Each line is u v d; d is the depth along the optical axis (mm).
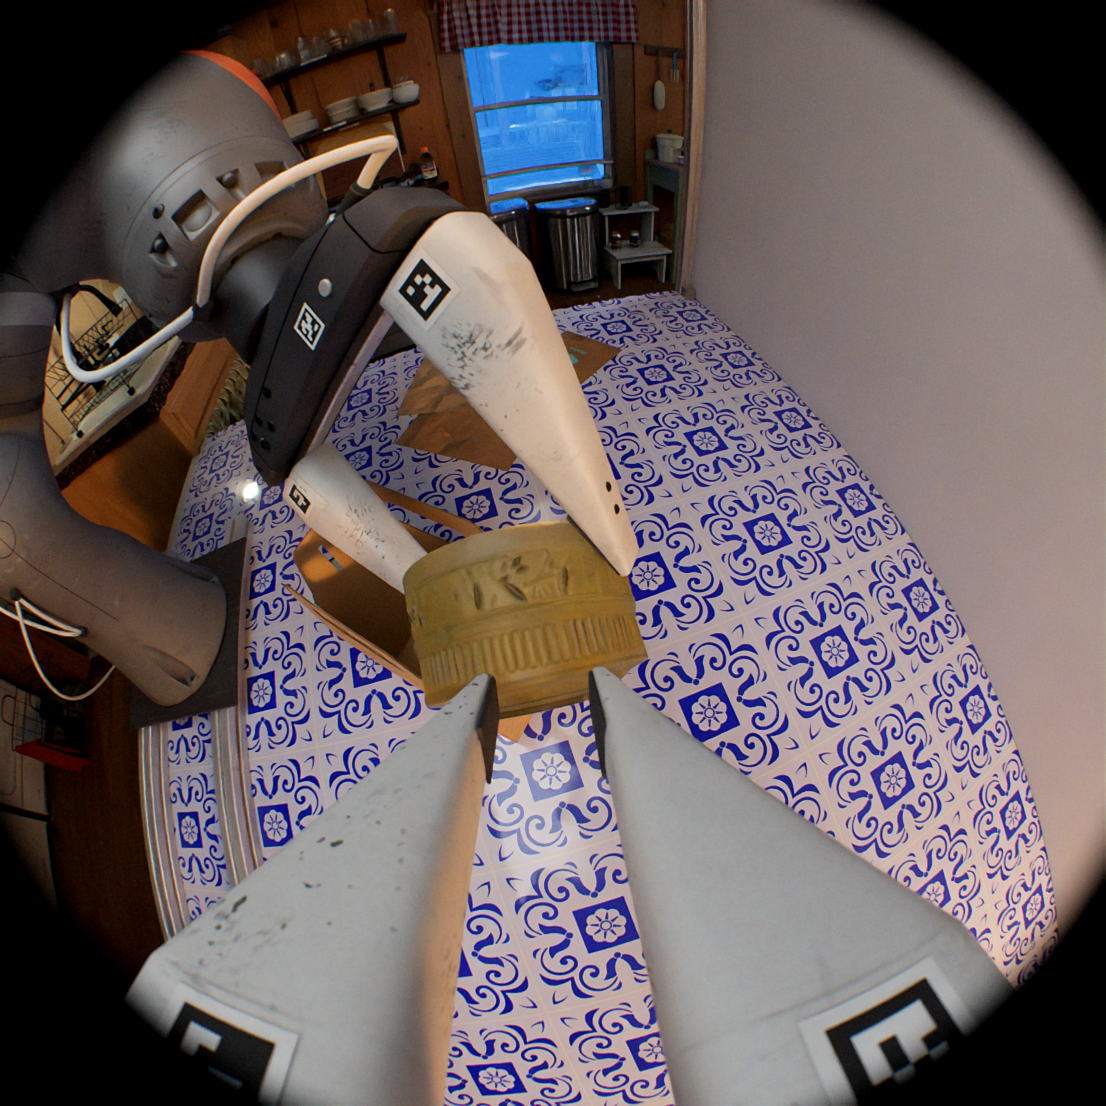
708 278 835
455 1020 276
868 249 416
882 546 545
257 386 141
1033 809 293
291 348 123
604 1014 280
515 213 1848
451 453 690
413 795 64
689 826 55
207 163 75
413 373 829
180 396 880
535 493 634
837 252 473
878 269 418
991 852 286
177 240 83
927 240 317
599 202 2128
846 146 336
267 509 671
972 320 313
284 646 532
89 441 708
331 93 1132
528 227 2013
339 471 190
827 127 340
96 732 1142
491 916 352
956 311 330
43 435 237
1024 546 334
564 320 889
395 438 726
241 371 1289
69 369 92
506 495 637
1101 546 215
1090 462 213
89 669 1310
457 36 1038
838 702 442
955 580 467
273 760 447
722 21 321
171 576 433
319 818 56
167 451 884
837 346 570
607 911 351
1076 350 189
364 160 1488
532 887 370
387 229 88
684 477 631
